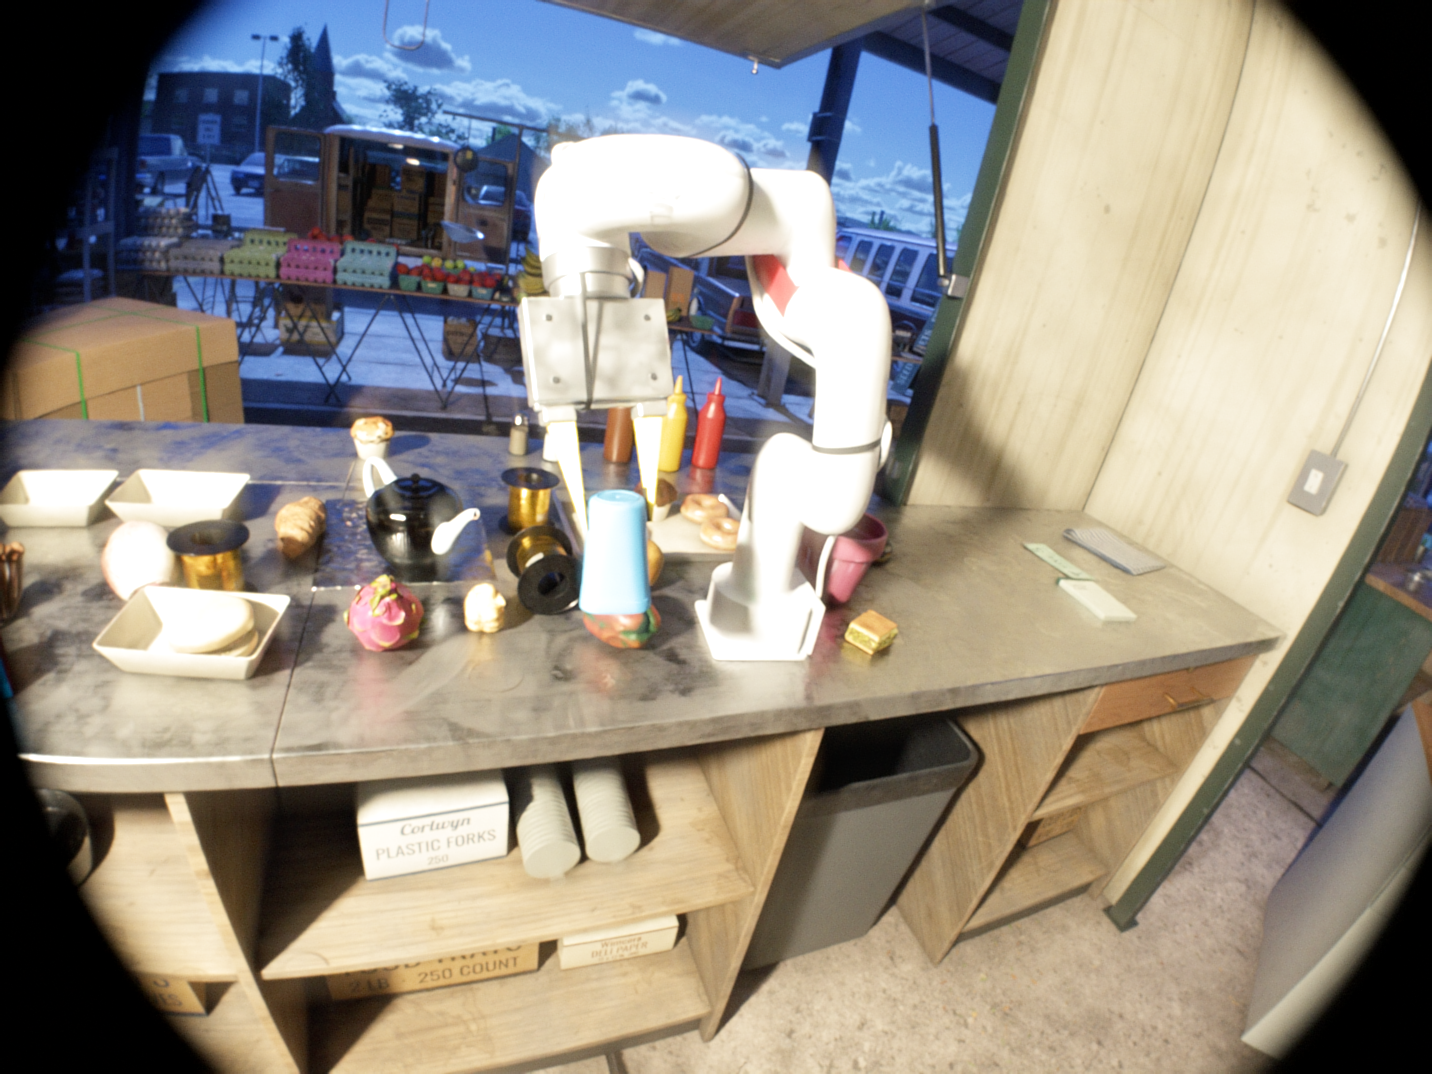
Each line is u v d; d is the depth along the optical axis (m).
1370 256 1.119
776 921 1.280
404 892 0.871
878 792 1.151
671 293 5.003
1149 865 1.561
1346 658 2.238
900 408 6.086
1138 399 1.640
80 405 1.648
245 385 3.924
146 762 0.503
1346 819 1.517
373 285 3.718
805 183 0.614
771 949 1.342
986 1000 1.384
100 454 0.952
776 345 6.113
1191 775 1.484
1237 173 1.369
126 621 0.603
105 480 0.833
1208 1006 1.413
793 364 7.546
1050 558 1.398
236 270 3.382
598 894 0.943
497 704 0.678
